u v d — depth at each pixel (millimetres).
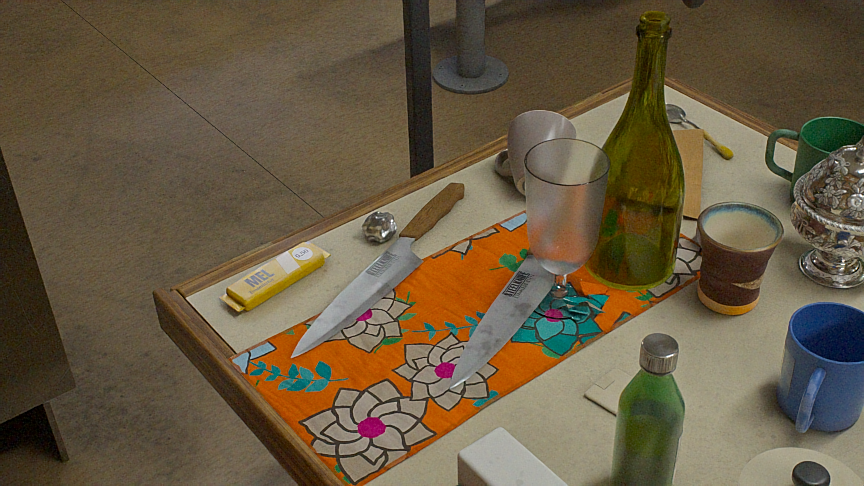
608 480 930
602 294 1108
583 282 1115
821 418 953
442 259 1173
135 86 3020
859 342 972
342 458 956
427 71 1951
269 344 1074
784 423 975
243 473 1917
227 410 2038
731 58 3055
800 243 1179
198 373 2118
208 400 2060
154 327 2227
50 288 2335
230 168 2683
